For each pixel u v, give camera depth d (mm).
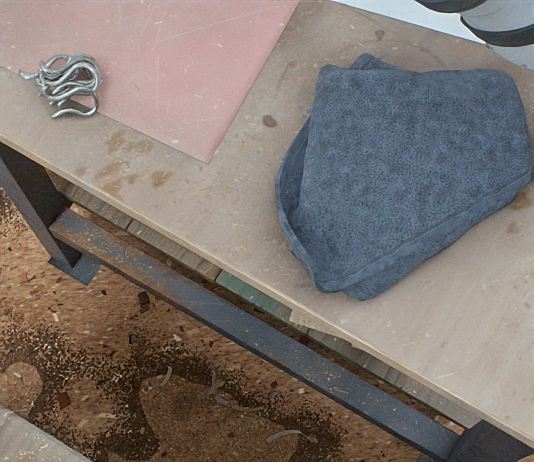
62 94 1018
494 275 985
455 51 1049
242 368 1769
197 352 1773
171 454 1731
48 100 1020
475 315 975
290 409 1746
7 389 1764
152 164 1019
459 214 963
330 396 1555
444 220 961
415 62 1046
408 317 975
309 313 984
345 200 973
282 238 997
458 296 980
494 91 996
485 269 987
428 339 969
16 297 1798
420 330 971
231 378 1762
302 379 1558
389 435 1727
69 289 1796
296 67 1046
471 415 1505
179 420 1746
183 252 1577
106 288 1802
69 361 1773
